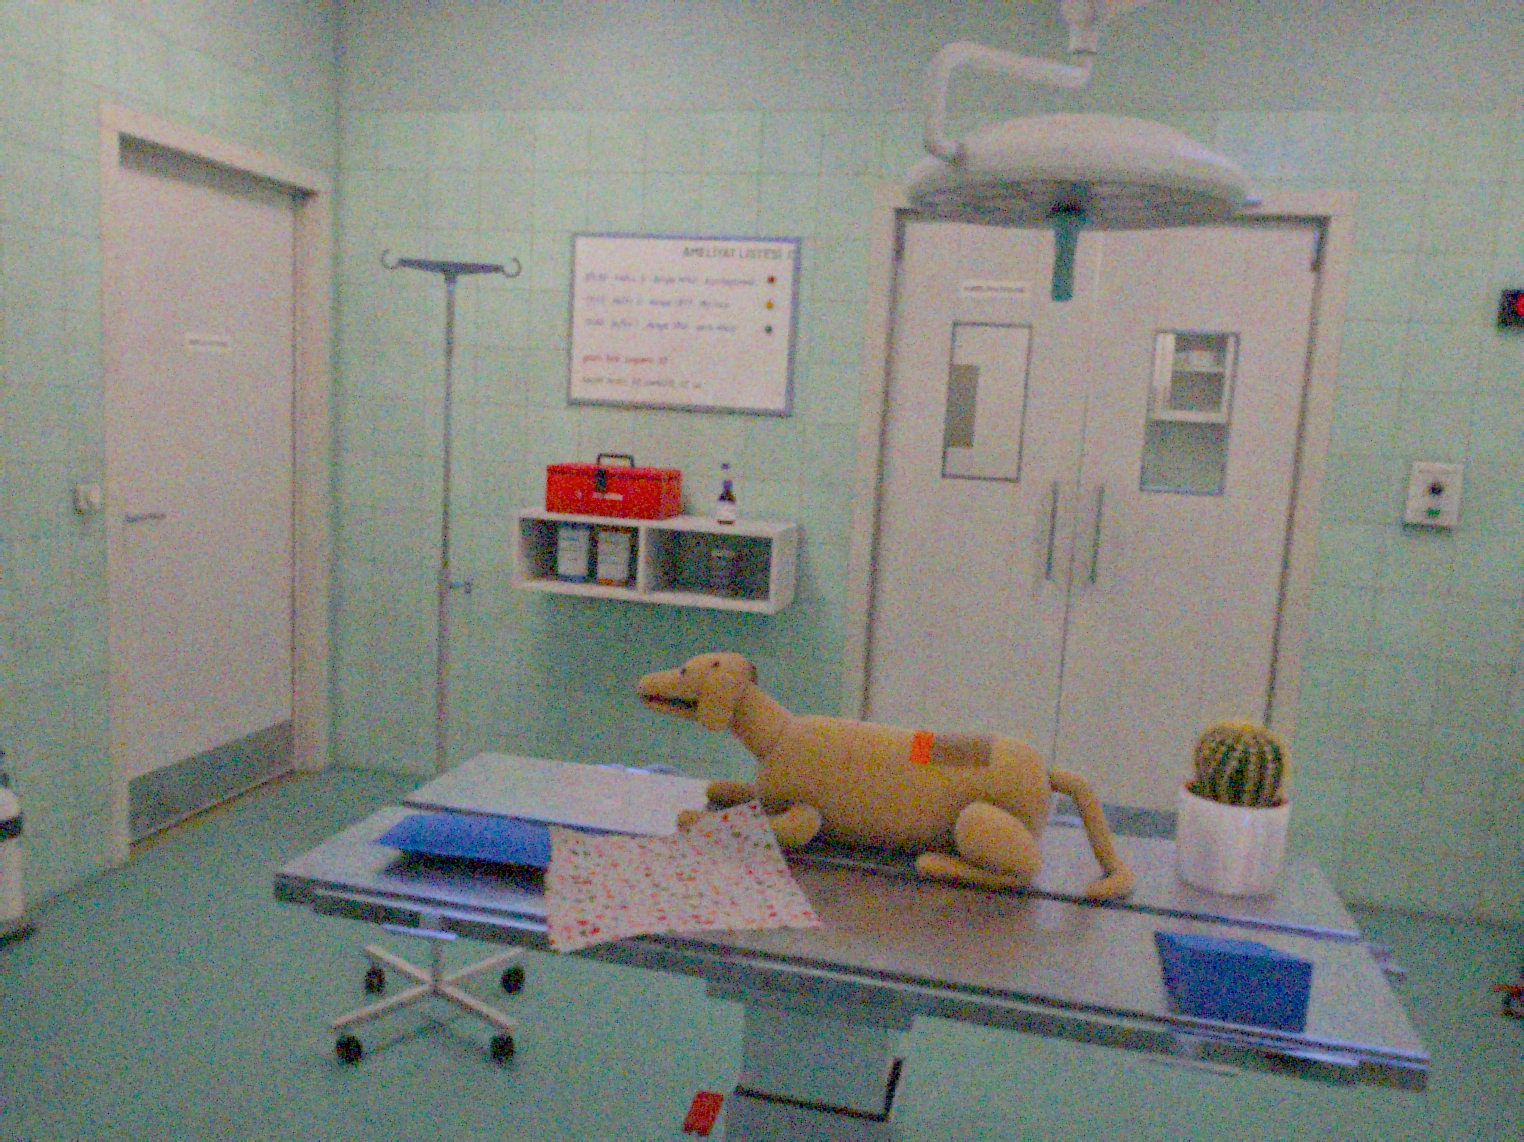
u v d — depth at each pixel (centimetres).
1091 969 138.0
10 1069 259.2
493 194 430.9
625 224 420.9
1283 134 369.1
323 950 320.8
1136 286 388.7
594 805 183.4
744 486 422.1
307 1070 265.0
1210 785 162.5
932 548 414.1
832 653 421.8
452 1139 243.6
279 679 450.5
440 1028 285.3
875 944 141.3
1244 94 371.0
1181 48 373.6
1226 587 393.1
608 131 418.4
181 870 366.9
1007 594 409.9
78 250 332.3
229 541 416.6
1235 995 128.0
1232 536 390.9
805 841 167.8
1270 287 379.4
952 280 401.9
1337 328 371.6
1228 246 380.9
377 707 466.8
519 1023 289.5
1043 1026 129.4
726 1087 267.4
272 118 405.9
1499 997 331.5
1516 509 366.4
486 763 200.9
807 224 406.2
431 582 455.0
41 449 326.1
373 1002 295.5
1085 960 140.2
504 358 437.4
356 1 435.3
